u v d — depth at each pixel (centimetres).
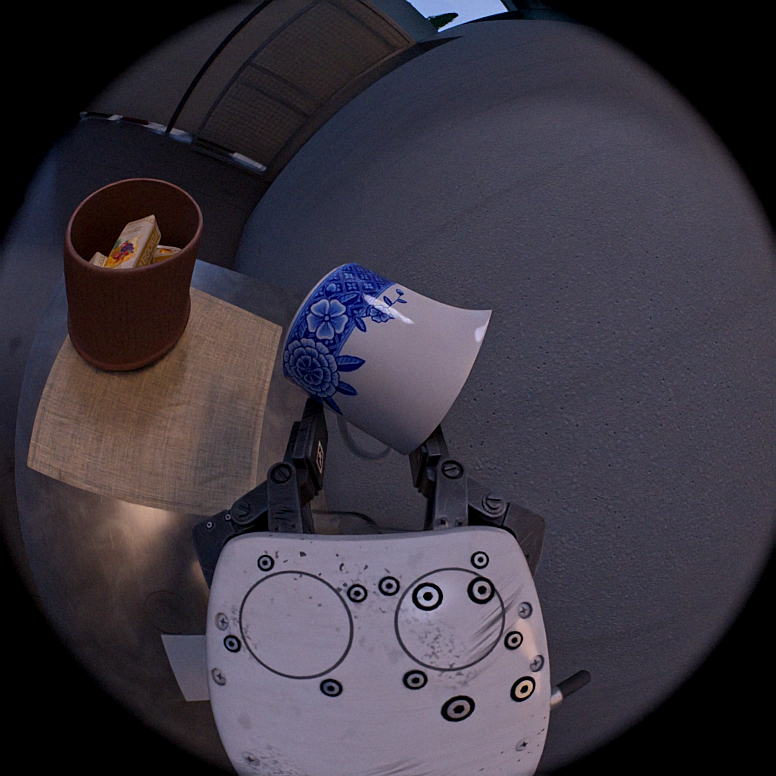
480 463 23.8
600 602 11.9
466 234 26.9
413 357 8.9
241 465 29.1
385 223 36.8
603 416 16.4
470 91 25.7
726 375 6.9
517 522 7.7
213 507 23.7
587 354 17.8
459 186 27.7
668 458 11.4
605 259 16.1
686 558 6.7
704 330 8.8
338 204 48.6
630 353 14.9
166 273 13.9
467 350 9.3
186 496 21.4
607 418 16.2
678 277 10.4
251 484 29.2
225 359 32.0
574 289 18.6
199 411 26.6
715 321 7.6
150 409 20.9
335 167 55.5
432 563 5.5
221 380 30.6
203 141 108.2
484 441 23.8
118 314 12.1
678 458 10.6
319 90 100.2
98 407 14.7
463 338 9.6
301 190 69.9
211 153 111.2
